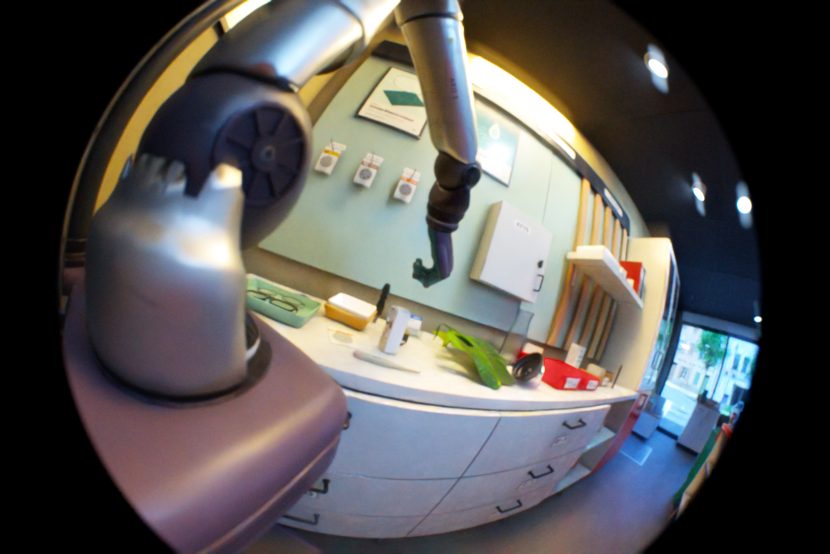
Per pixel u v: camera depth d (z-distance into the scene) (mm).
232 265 60
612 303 1086
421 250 761
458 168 271
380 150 686
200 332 51
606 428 827
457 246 789
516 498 471
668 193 741
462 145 244
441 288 793
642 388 827
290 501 61
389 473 327
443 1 82
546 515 622
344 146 655
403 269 754
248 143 55
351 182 680
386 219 722
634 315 993
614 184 1069
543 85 758
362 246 715
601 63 337
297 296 527
